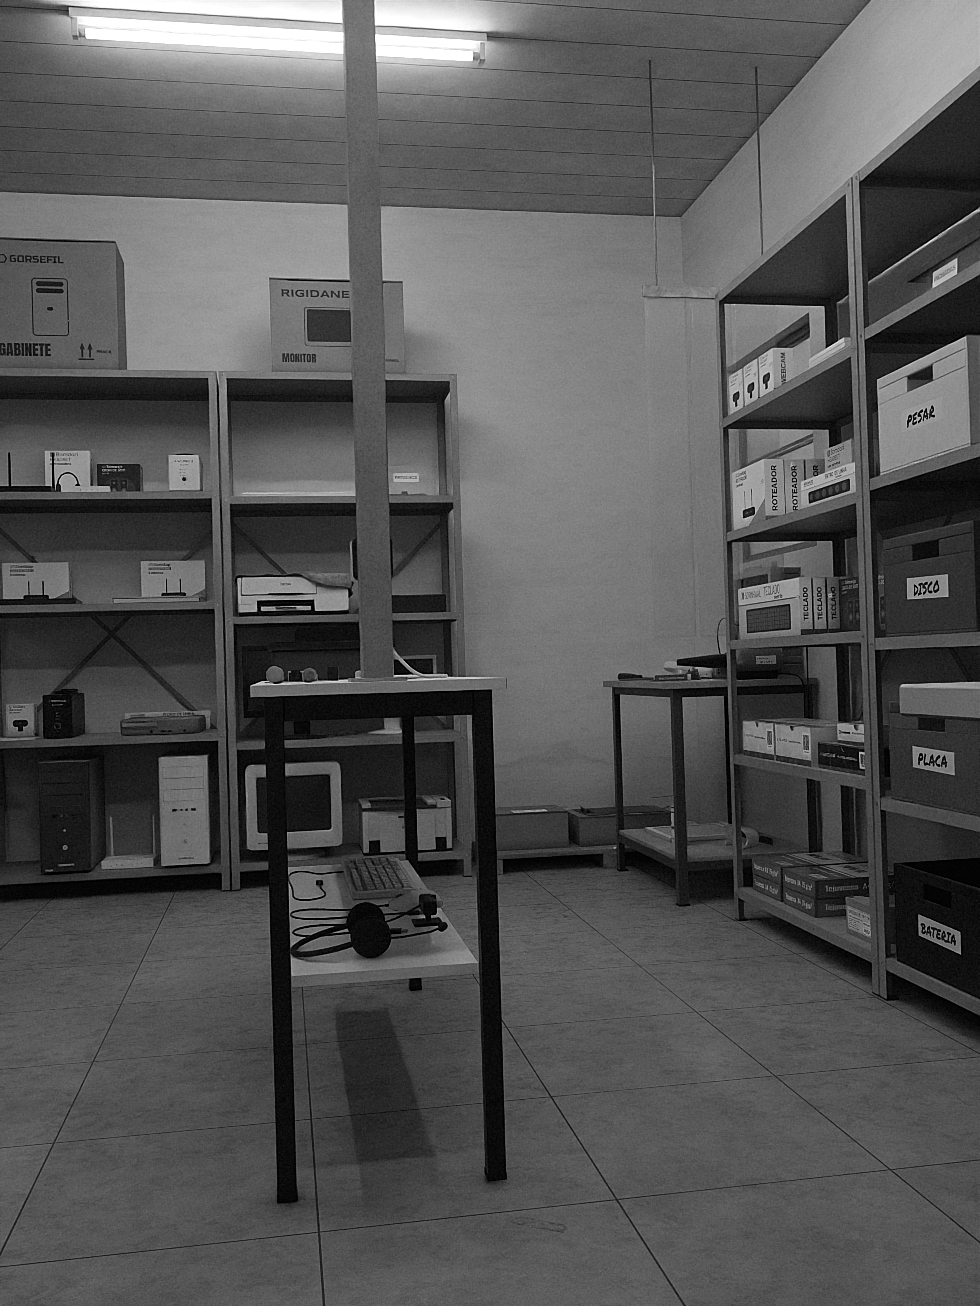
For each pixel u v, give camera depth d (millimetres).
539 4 3582
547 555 5195
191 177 4750
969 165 2846
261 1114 2219
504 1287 1574
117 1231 1766
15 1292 1598
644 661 5262
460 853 4686
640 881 4475
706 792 5206
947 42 3215
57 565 4730
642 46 3844
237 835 4538
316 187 4884
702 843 4313
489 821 1910
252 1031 2737
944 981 2601
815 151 4005
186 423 4943
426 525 5107
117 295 4578
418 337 5115
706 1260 1629
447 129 4394
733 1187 1852
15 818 4801
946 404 2532
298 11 3582
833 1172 1895
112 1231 1766
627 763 5240
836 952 3309
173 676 4916
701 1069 2392
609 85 4097
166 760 4477
